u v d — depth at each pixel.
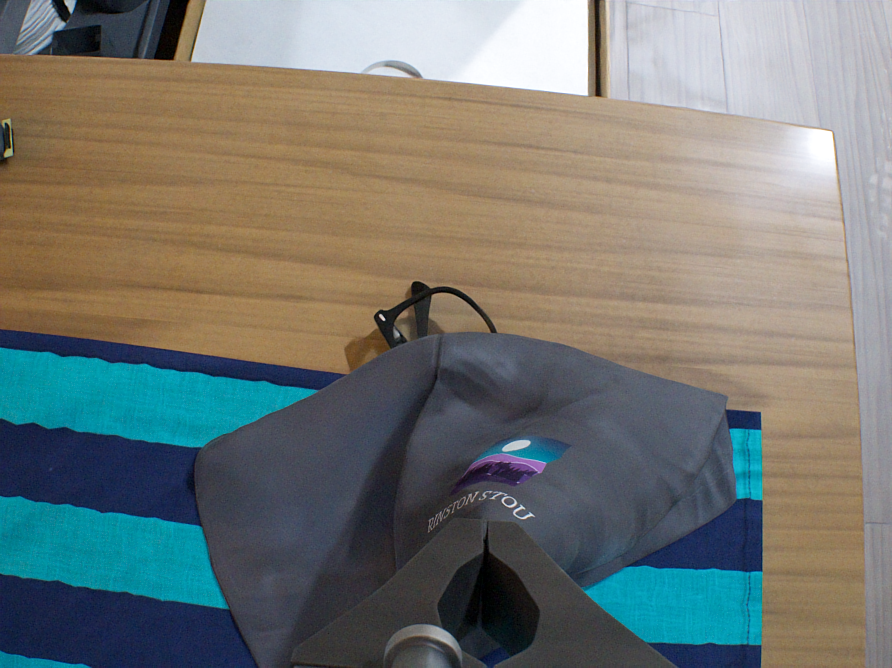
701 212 0.436
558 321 0.413
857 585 0.380
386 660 0.154
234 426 0.388
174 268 0.411
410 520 0.316
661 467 0.329
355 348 0.403
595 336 0.412
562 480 0.285
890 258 1.267
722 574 0.378
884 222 1.287
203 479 0.372
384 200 0.428
